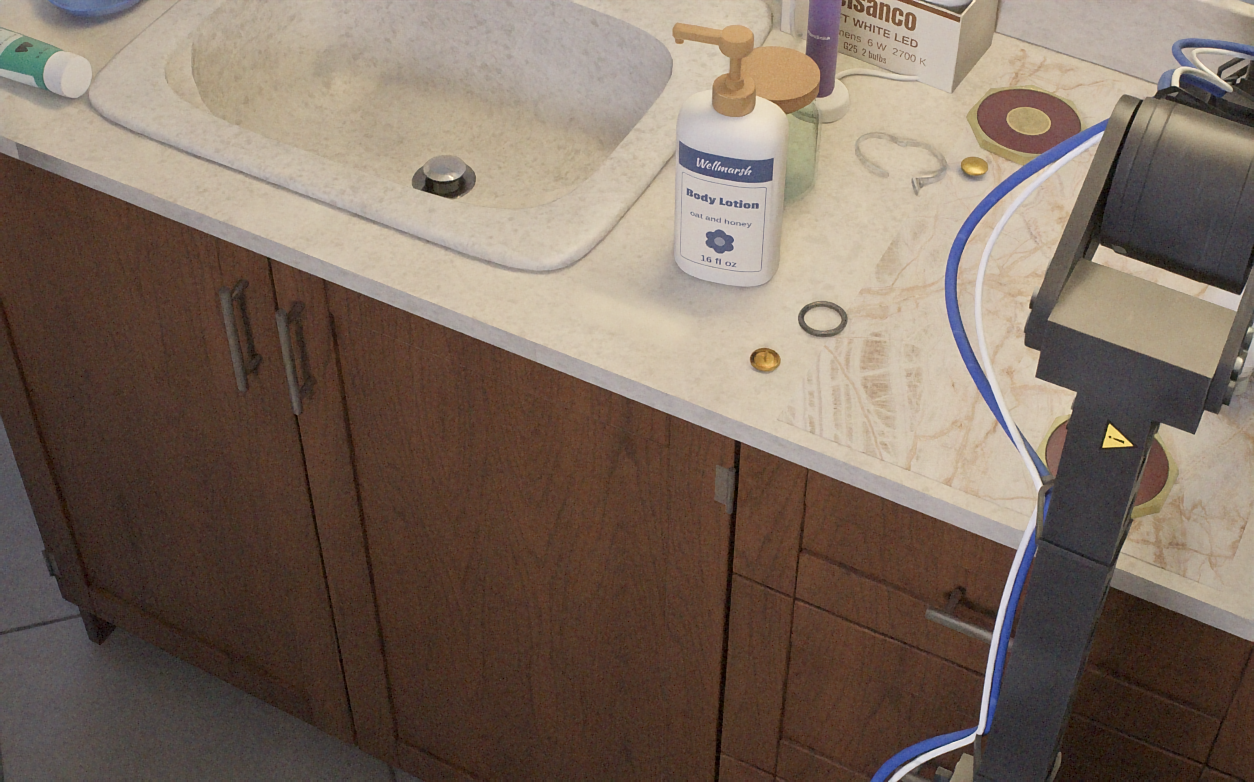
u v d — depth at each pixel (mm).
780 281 1464
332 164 1548
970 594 1402
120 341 1770
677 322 1433
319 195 1526
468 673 1845
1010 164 1562
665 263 1479
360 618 1866
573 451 1529
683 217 1427
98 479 1974
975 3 1592
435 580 1763
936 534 1367
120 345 1775
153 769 2164
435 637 1831
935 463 1332
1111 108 1617
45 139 1595
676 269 1474
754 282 1452
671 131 1574
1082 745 1440
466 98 1829
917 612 1435
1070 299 741
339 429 1665
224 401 1745
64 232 1698
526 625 1735
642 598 1615
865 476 1334
